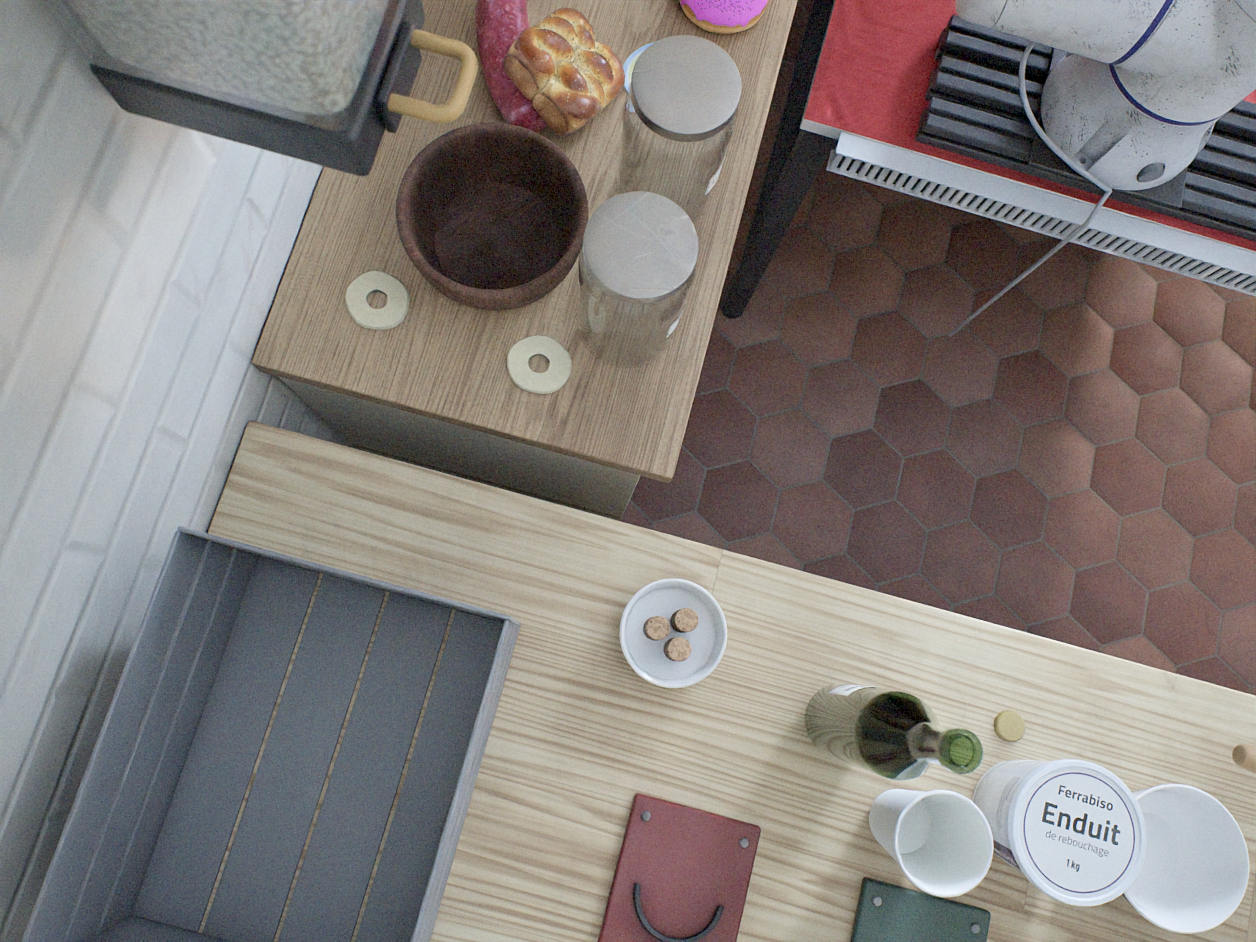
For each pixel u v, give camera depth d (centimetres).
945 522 178.9
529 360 95.2
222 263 82.3
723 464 178.8
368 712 90.8
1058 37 93.4
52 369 62.6
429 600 81.6
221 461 93.5
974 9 93.1
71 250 61.1
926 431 182.3
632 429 94.3
